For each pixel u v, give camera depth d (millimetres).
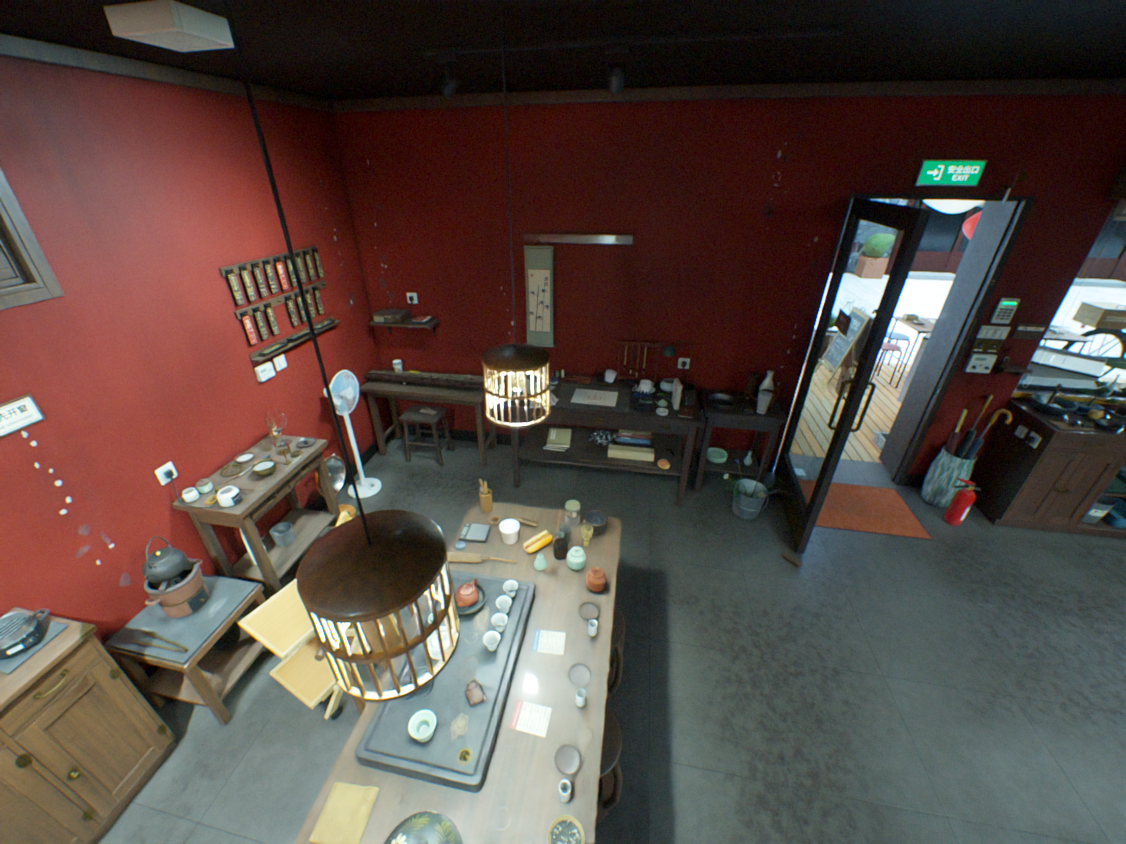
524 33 1639
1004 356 3071
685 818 1793
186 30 1305
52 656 1513
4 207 1561
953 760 1954
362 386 3786
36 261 1661
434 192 3286
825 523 3289
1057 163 2532
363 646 653
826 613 2626
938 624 2551
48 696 1507
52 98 1661
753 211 2953
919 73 2288
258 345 2729
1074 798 1820
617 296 3394
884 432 4235
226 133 2384
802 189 2841
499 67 2182
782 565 2950
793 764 1954
